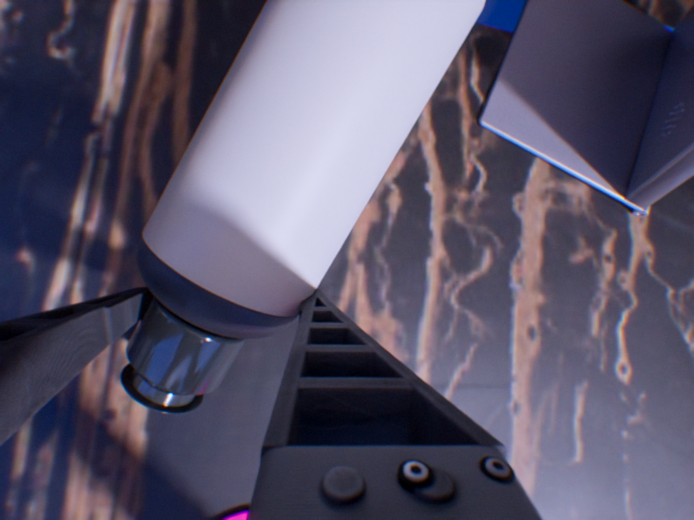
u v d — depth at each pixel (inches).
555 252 7.23
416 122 6.93
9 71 5.63
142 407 5.51
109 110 5.86
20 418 2.96
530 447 6.68
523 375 6.81
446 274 6.72
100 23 5.98
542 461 6.70
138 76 6.01
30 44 5.73
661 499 7.12
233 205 3.78
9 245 5.38
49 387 3.28
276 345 5.99
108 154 5.79
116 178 5.78
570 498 6.73
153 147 5.94
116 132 5.85
